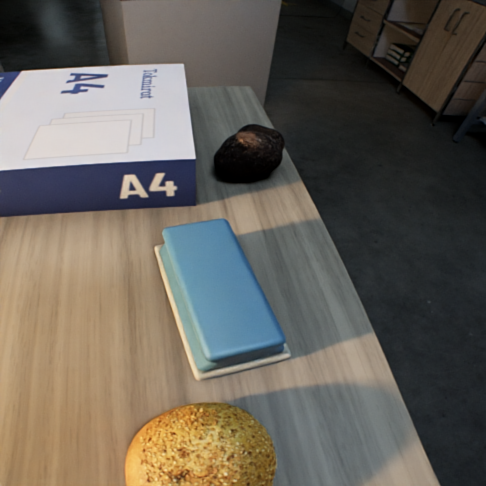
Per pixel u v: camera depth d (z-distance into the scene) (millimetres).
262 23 1651
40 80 351
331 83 2552
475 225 1597
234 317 205
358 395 210
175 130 290
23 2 3891
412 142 2057
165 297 250
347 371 221
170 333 231
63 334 224
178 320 230
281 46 3080
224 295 214
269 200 324
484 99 1824
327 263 280
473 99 2071
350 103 2338
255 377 215
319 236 298
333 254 286
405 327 1208
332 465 180
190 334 220
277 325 204
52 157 258
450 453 920
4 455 171
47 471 168
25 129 283
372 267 1382
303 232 300
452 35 1905
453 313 1257
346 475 177
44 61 2593
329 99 2350
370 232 1510
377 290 1309
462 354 1143
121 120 298
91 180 269
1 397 191
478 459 912
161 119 302
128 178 273
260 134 308
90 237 281
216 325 200
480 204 1709
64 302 240
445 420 986
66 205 289
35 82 347
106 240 280
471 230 1571
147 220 297
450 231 1554
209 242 241
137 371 212
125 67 380
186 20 1504
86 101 320
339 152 1903
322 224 308
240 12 1560
